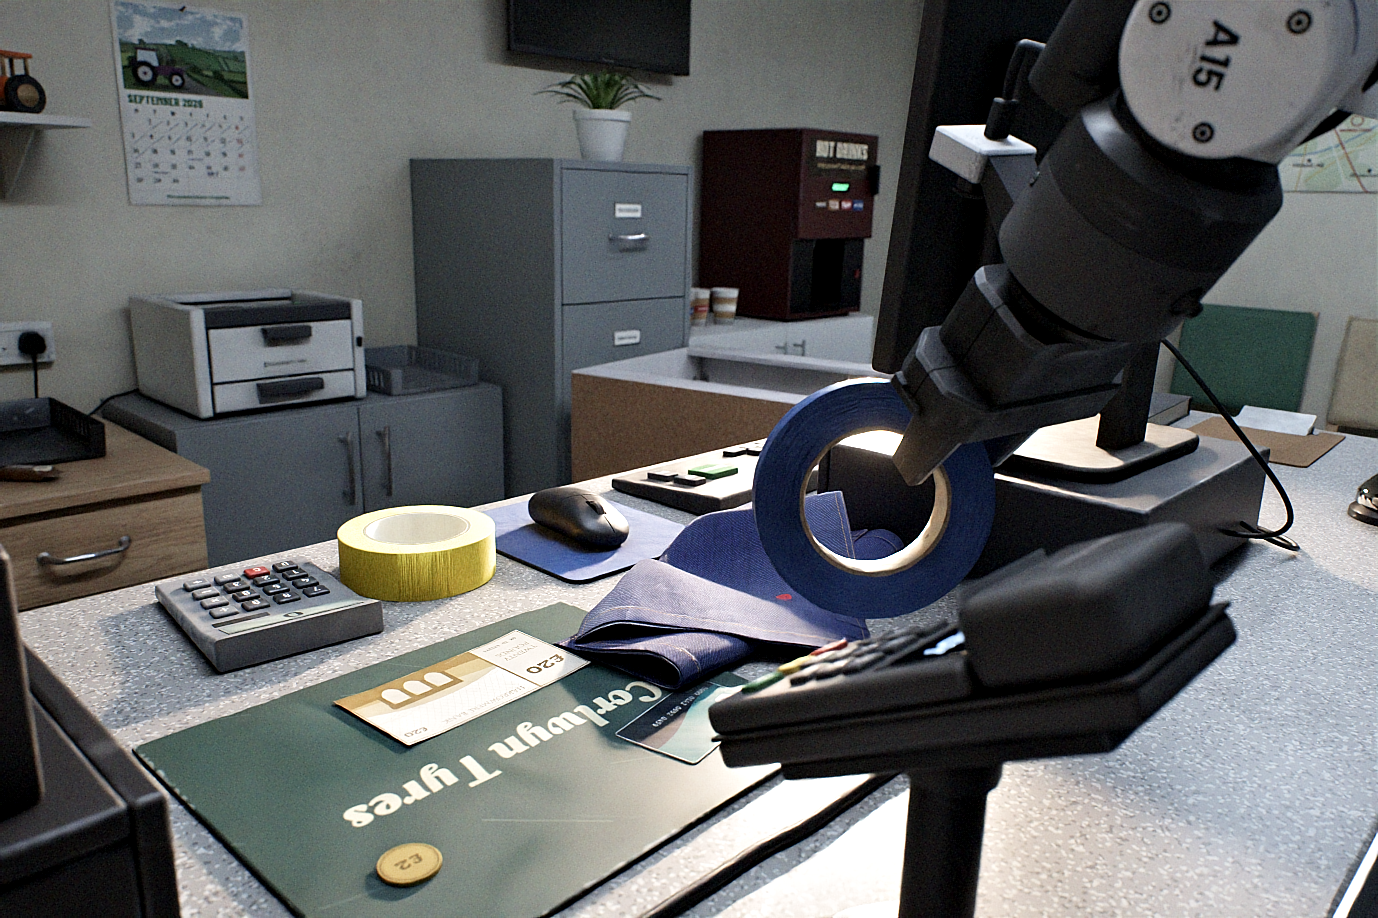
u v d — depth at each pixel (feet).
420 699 1.996
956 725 1.034
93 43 7.222
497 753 1.815
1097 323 1.385
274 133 8.245
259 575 2.505
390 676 2.089
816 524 2.698
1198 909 1.482
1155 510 2.416
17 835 1.022
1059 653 0.943
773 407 6.901
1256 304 11.911
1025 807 1.720
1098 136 1.281
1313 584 2.782
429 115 9.200
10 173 6.834
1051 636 0.946
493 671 2.120
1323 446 4.371
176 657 2.175
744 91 12.070
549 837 1.584
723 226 11.563
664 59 10.709
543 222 7.984
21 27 6.904
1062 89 1.343
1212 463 2.845
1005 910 1.468
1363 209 11.040
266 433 7.184
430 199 9.002
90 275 7.490
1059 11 2.476
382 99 8.850
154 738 1.858
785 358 8.644
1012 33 2.363
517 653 2.204
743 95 12.071
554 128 10.210
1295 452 4.248
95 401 7.677
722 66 11.729
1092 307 1.371
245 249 8.257
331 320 7.857
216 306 7.813
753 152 11.095
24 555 5.648
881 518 2.897
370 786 1.705
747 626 2.264
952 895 1.202
